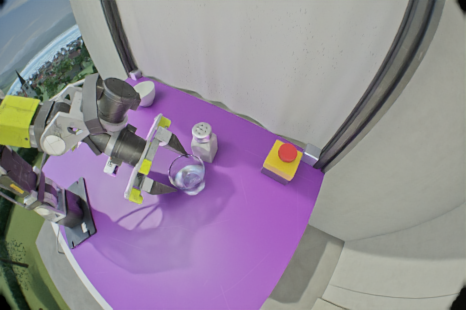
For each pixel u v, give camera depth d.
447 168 0.158
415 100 0.176
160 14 0.312
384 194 0.403
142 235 0.289
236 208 0.331
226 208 0.331
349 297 0.487
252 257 0.276
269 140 0.423
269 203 0.336
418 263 0.221
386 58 0.137
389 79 0.138
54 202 0.195
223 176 0.369
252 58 0.312
